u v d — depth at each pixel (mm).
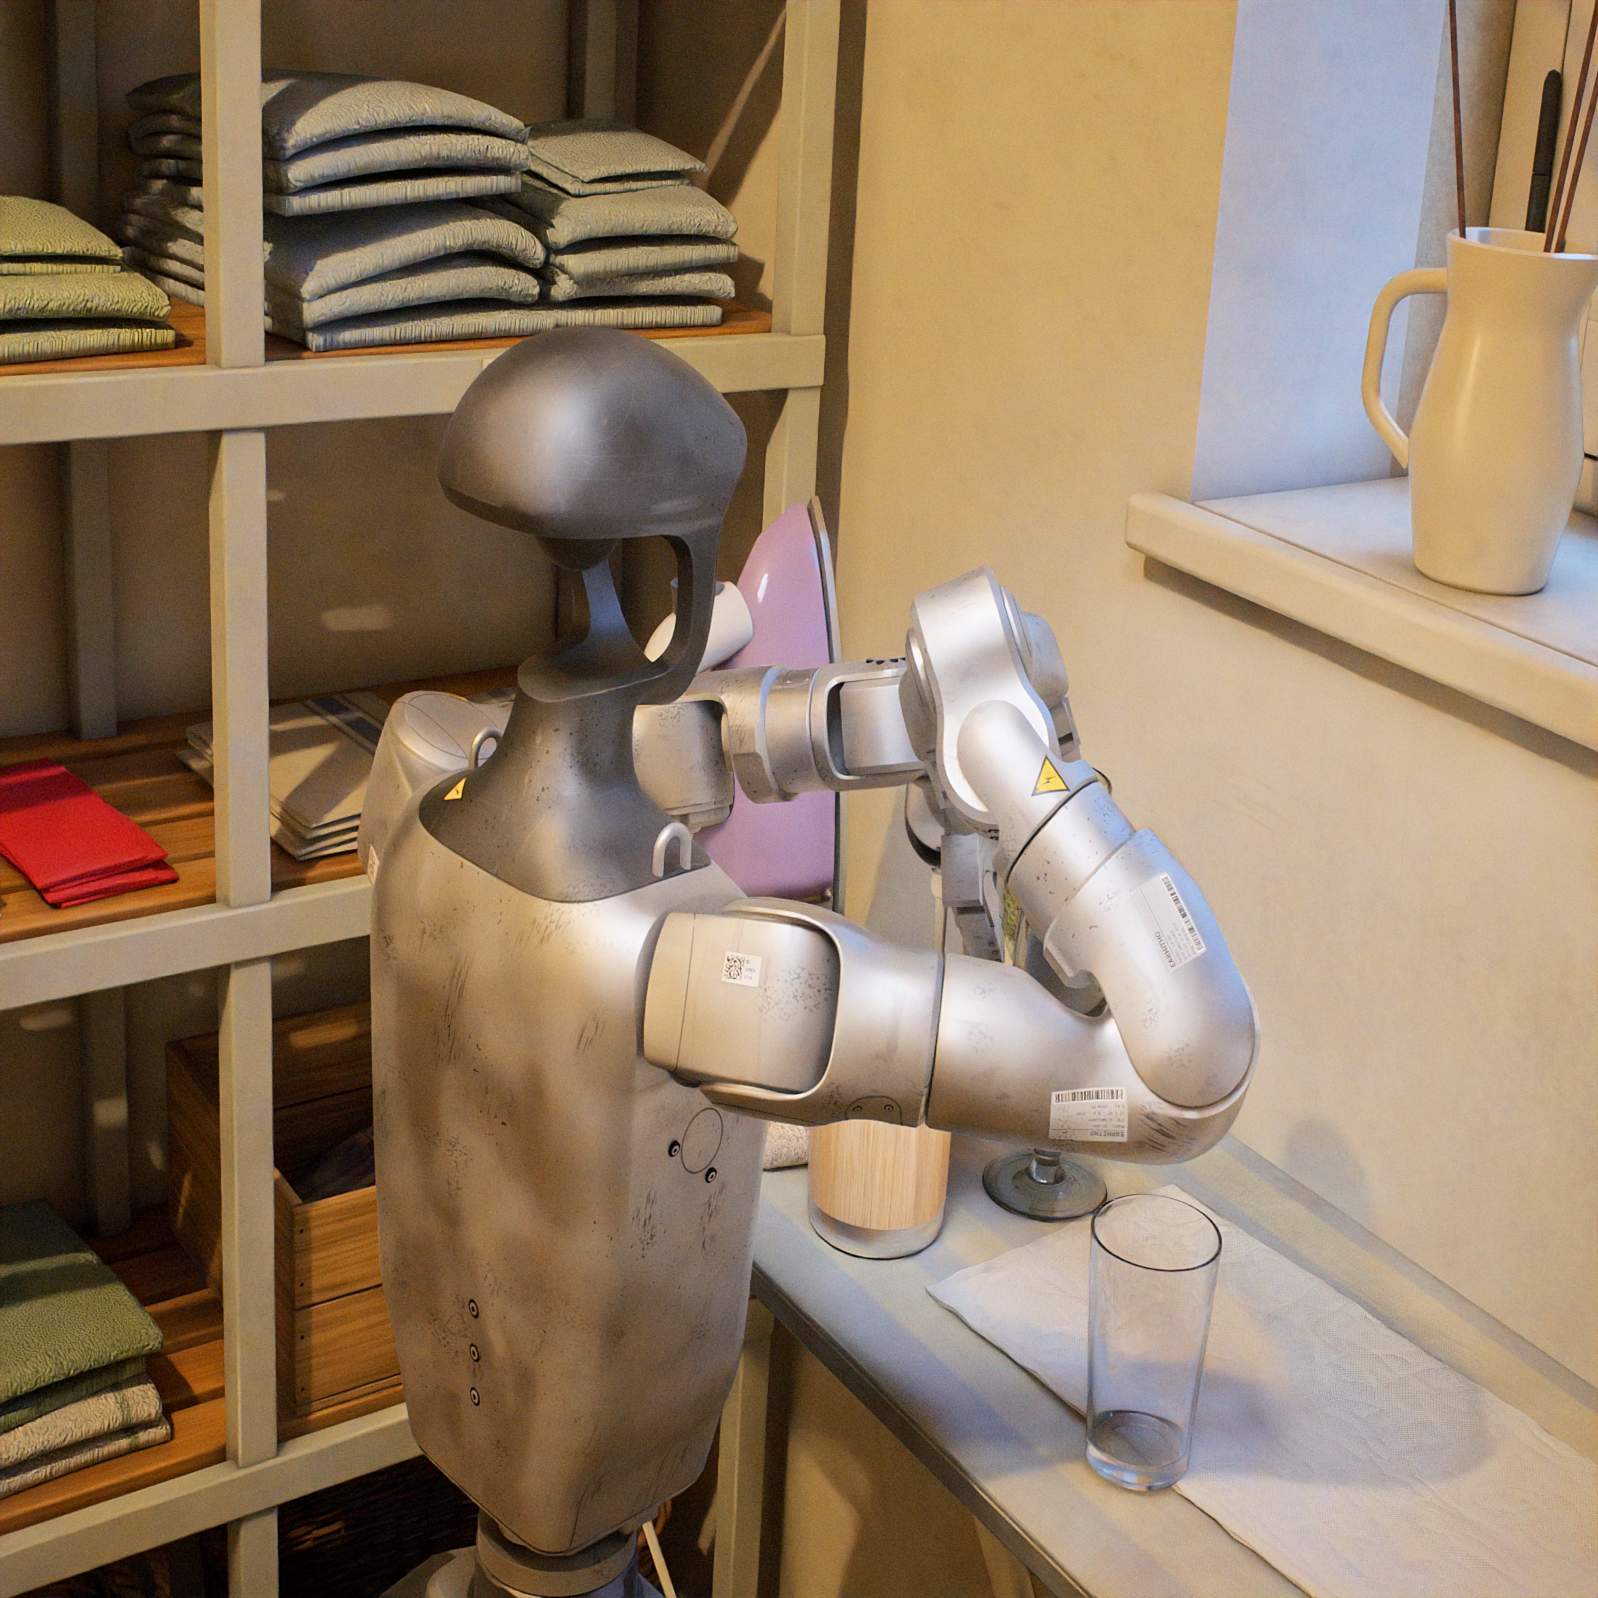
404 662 2145
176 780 1898
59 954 1606
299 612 2072
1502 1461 1202
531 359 1044
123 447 1943
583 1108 1058
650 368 1056
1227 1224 1392
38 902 1663
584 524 1028
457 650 2174
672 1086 1072
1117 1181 1436
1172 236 1572
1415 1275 1371
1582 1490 1188
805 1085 1026
